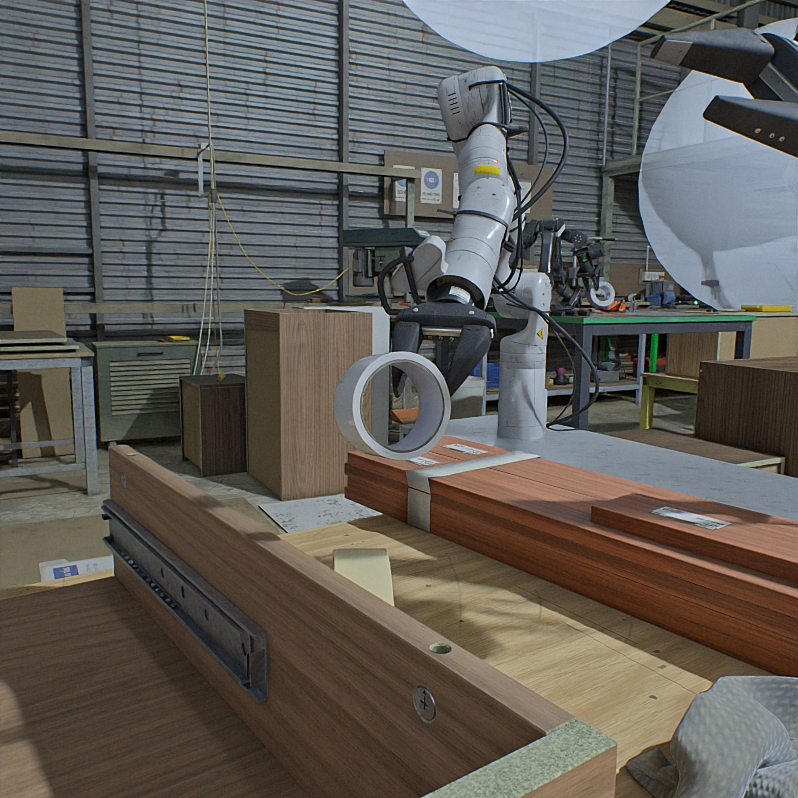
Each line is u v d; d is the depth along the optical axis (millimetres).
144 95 5134
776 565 630
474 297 871
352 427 729
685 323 3285
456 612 722
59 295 4532
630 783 475
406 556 869
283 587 439
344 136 5745
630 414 6128
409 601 746
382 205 6060
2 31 4679
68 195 4983
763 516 799
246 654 489
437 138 6209
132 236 5199
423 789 337
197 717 511
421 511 960
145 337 5357
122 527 678
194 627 554
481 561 856
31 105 4813
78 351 3579
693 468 1262
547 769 251
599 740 267
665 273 7534
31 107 4827
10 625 645
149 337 5370
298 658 430
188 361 4708
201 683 555
